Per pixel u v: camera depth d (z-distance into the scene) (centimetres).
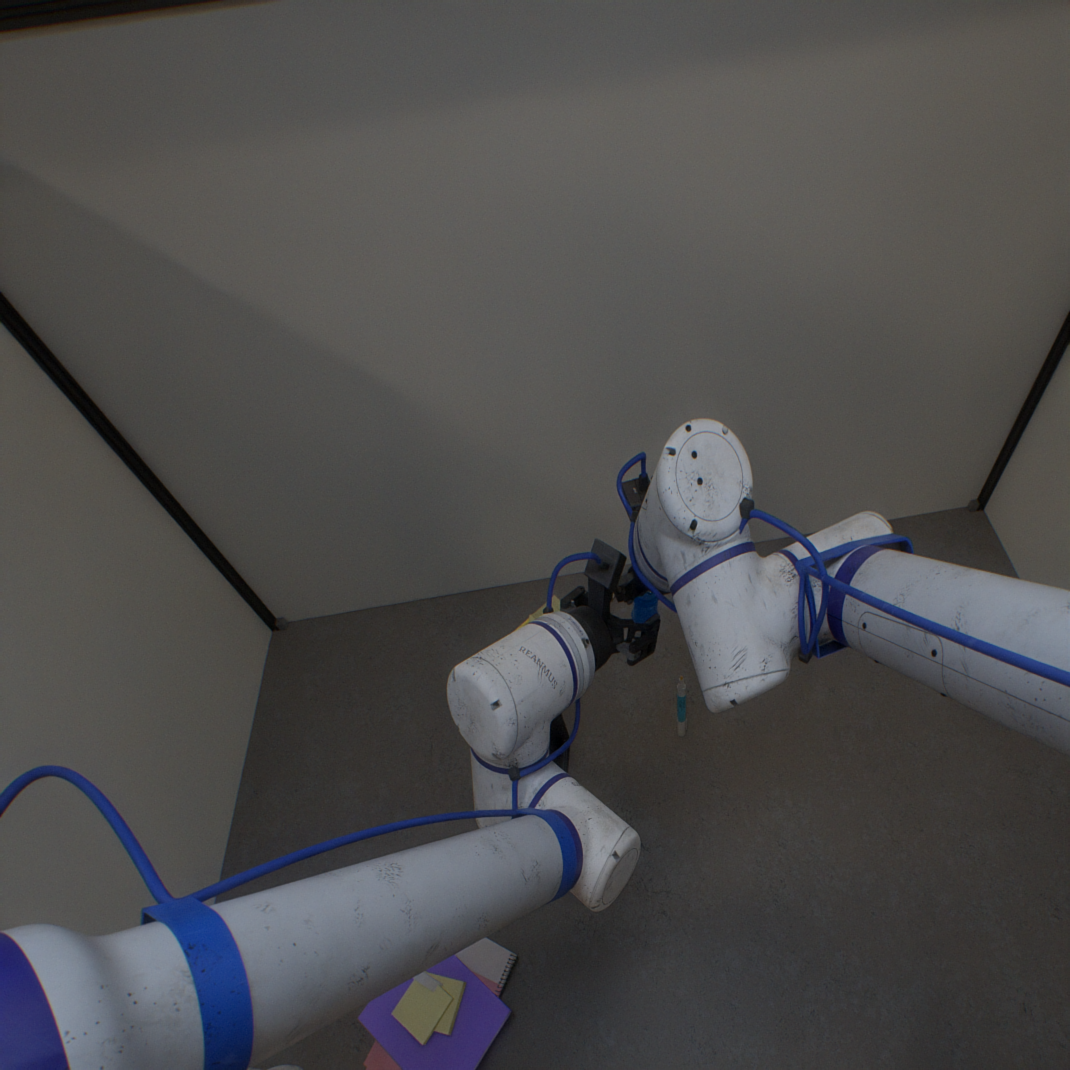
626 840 60.9
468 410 99.2
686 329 94.2
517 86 69.3
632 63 69.3
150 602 97.5
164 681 98.4
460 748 114.4
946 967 92.3
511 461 107.9
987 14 70.6
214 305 81.9
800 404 107.7
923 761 107.8
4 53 61.5
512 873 47.9
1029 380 111.1
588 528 122.9
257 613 125.1
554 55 67.8
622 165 76.6
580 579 131.6
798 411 108.8
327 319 85.4
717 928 96.9
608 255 84.4
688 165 77.6
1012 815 102.4
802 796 106.1
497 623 127.4
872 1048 88.0
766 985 92.6
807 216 84.3
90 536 87.8
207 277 79.3
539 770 64.2
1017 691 35.4
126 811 88.2
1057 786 104.2
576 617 67.0
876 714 112.6
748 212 82.9
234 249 77.3
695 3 66.2
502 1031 91.9
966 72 74.5
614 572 66.1
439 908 40.2
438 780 111.6
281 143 70.1
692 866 101.6
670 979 93.8
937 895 97.2
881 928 95.4
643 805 107.1
